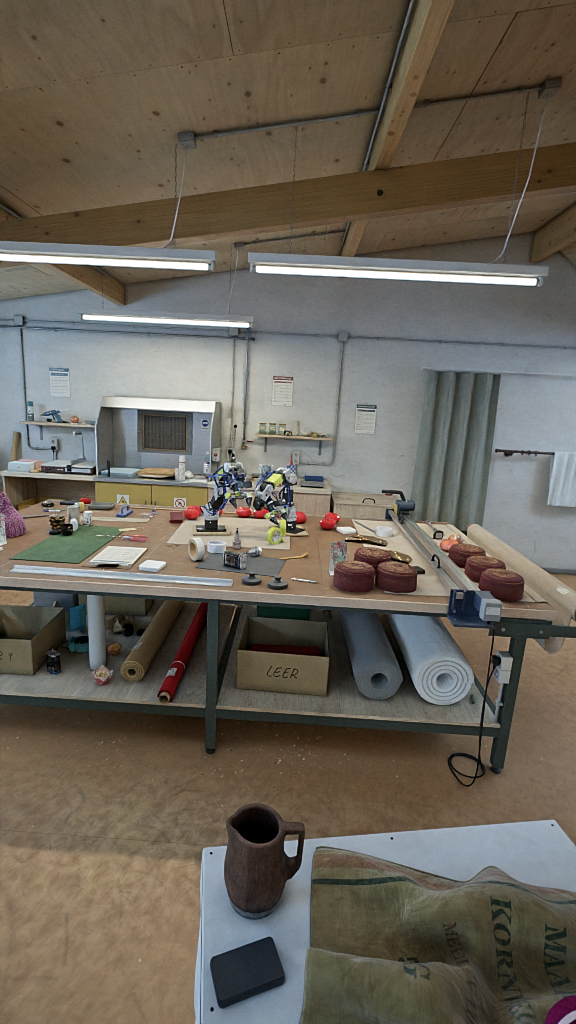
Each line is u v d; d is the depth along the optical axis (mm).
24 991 1444
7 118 2113
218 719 2700
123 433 5157
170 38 1765
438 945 926
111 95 2039
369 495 5110
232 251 4266
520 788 2320
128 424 5134
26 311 5026
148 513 3437
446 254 4770
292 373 5071
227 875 975
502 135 2748
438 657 2414
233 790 2219
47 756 2364
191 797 2169
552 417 5078
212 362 5074
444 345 4958
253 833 1051
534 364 4968
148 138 2385
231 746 2497
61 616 2845
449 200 2583
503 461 5197
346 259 2523
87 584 2162
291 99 2203
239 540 2744
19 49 1737
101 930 1617
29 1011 1398
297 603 2147
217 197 2619
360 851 1136
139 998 1441
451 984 819
